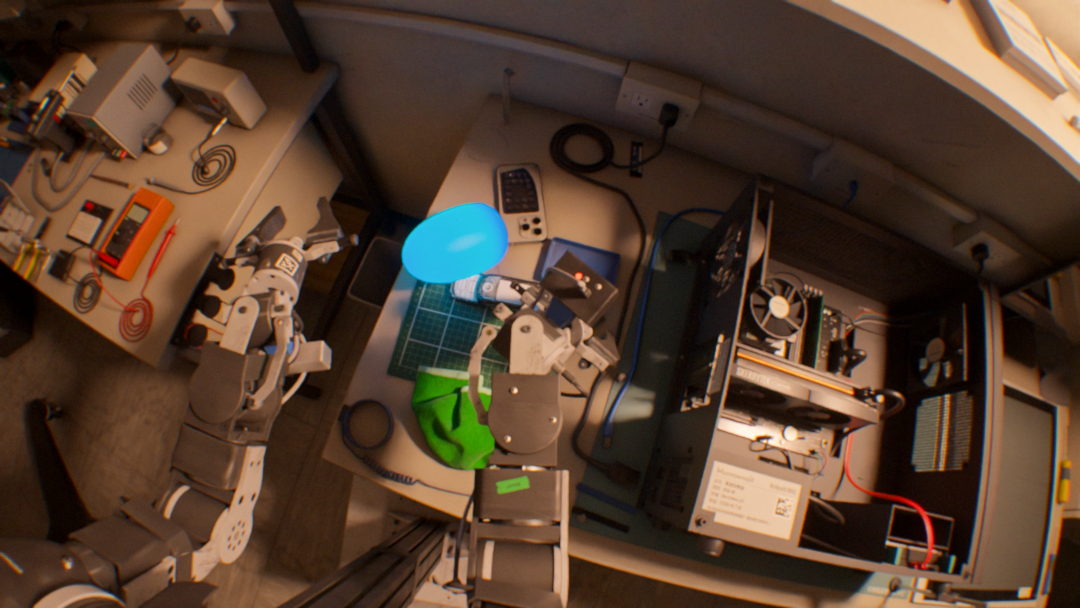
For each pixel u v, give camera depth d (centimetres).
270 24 76.8
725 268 54.7
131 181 74.3
